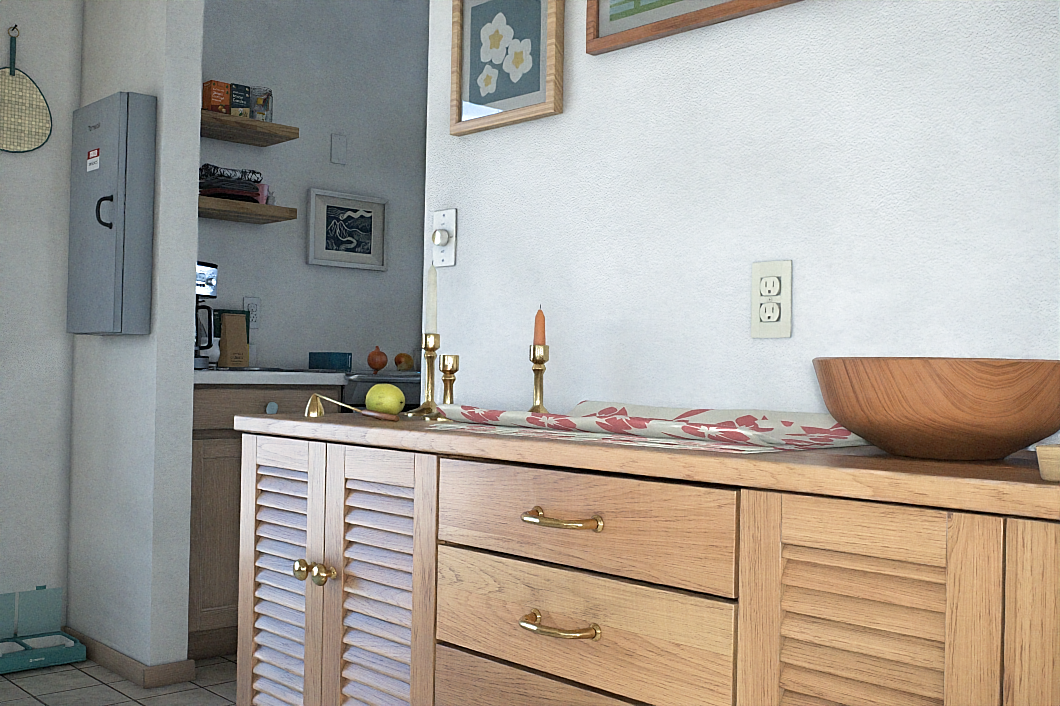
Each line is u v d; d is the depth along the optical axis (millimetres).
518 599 1373
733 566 1137
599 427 1372
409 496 1546
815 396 1585
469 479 1447
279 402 3543
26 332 3538
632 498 1240
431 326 2001
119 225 3139
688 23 1743
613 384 1872
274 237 4229
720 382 1709
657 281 1807
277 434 1786
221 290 4076
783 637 1101
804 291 1603
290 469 1786
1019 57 1382
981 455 1143
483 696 1416
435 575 1497
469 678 1437
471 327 2149
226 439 3415
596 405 1750
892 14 1511
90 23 3604
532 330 2022
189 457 3241
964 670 955
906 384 1102
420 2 4711
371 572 1612
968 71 1430
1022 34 1380
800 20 1619
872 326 1522
